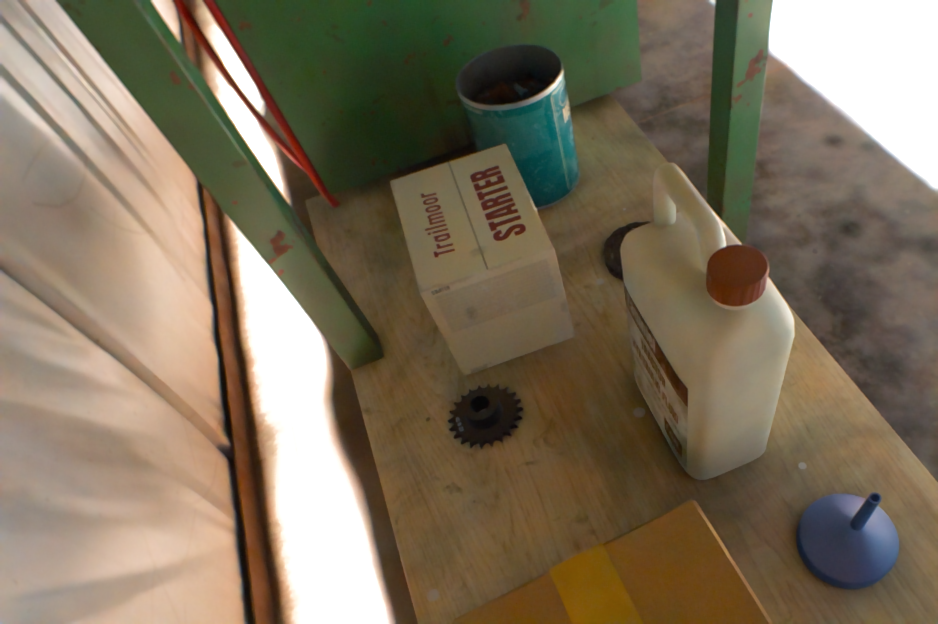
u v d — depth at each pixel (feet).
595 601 1.455
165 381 2.615
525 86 2.818
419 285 2.124
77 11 1.414
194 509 2.444
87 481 1.909
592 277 2.739
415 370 2.581
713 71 2.361
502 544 2.132
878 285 3.291
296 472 3.091
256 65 2.591
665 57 4.662
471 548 2.138
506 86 2.804
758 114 2.441
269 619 2.652
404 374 2.577
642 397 2.378
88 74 3.119
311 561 2.828
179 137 1.692
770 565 1.986
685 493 2.150
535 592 1.484
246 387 3.422
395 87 2.879
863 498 2.005
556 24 2.953
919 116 3.966
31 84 2.525
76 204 2.517
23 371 1.838
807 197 3.702
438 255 2.191
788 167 3.860
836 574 1.880
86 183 2.641
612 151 3.185
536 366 2.517
